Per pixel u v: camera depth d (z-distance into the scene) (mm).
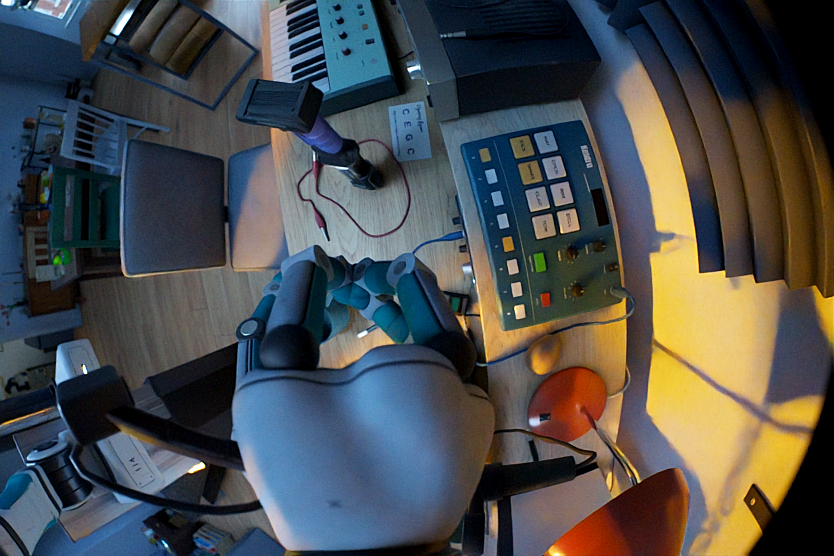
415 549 54
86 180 1311
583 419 337
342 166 432
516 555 245
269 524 1813
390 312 169
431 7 282
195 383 779
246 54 1582
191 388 755
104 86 2390
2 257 1694
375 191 603
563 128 317
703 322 196
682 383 231
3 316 1622
